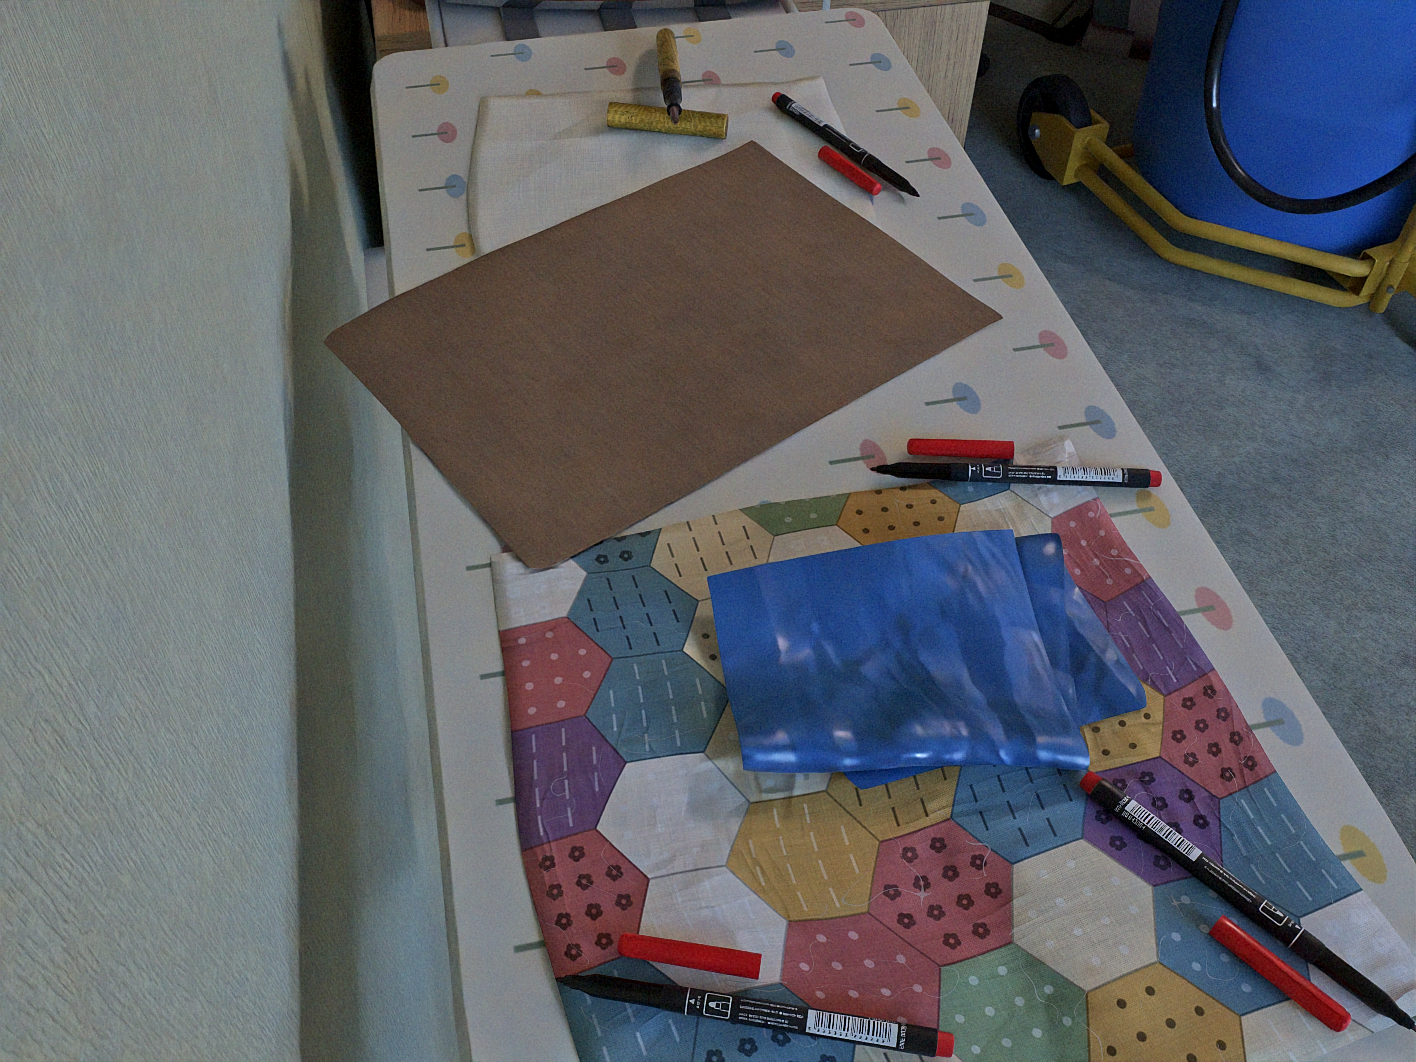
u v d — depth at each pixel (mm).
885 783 490
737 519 582
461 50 863
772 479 601
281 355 690
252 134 712
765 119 807
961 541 535
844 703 499
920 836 479
